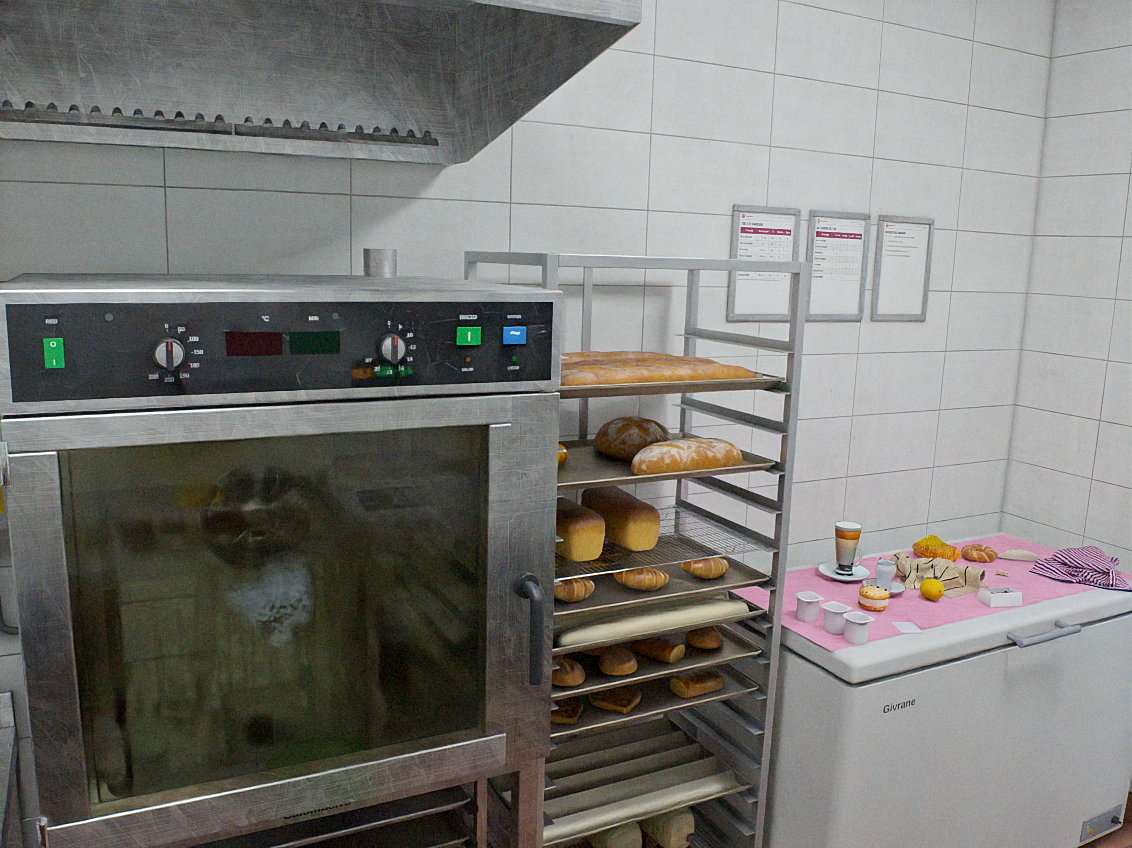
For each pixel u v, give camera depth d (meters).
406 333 1.448
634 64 2.398
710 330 2.417
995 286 3.171
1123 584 2.694
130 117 1.858
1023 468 3.310
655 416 2.625
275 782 1.486
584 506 2.327
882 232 2.874
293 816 1.562
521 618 1.638
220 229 2.018
